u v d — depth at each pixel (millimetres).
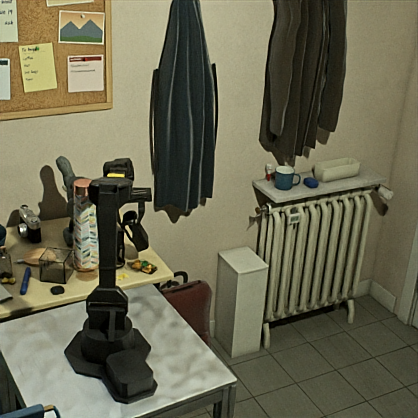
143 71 2296
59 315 1831
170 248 2671
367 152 2947
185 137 2363
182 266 2739
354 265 3226
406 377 2795
